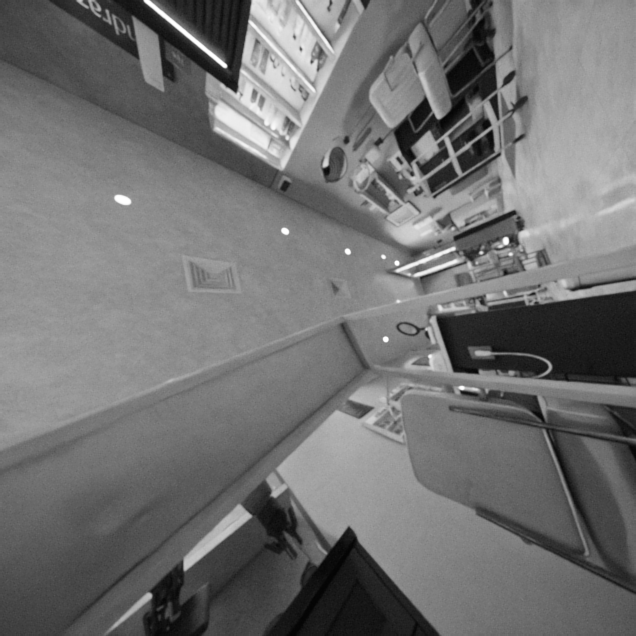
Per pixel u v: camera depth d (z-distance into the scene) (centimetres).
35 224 128.2
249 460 38.7
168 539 28.5
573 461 41.2
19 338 113.0
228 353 188.8
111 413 26.2
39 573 21.7
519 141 171.7
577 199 113.6
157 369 150.5
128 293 150.6
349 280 371.8
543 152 133.8
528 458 44.5
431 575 58.5
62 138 148.2
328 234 364.1
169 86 163.6
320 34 137.4
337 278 346.5
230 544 66.8
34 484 22.8
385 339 406.5
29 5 118.8
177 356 161.1
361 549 43.7
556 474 41.5
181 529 29.5
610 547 37.1
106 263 146.6
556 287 237.4
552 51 87.1
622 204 80.6
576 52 74.3
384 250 533.1
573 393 32.8
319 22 140.3
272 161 229.7
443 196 370.1
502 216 317.6
